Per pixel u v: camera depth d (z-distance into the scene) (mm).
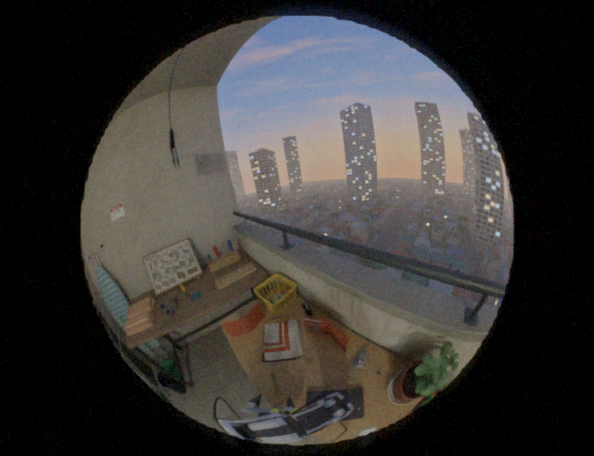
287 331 521
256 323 566
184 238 1012
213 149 1020
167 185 845
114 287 506
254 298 1530
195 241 1080
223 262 1072
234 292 796
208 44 239
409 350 304
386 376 277
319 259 586
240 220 1331
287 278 780
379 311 368
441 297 275
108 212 501
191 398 449
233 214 1259
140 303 601
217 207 1161
